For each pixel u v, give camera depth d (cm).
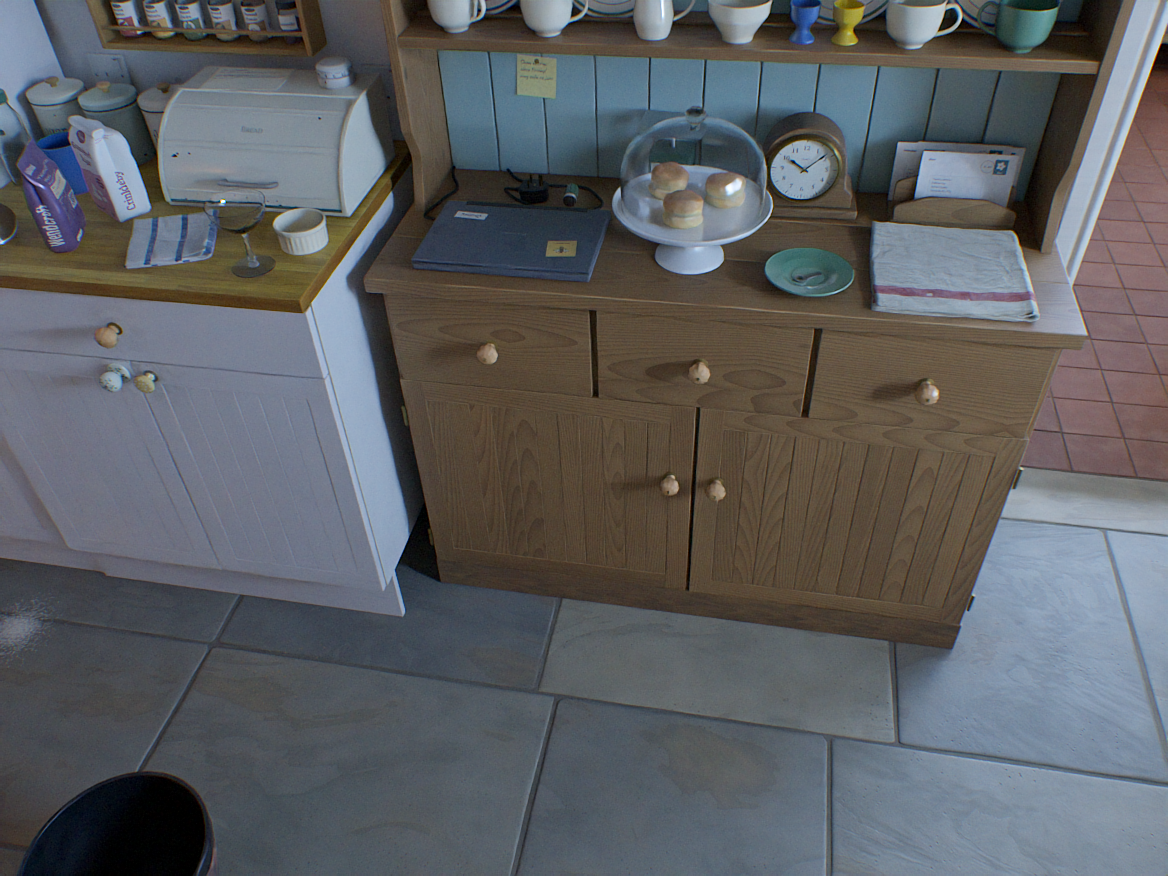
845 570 196.4
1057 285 159.0
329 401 169.8
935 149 172.8
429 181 185.9
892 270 162.5
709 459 182.9
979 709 196.9
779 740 193.1
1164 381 273.4
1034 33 144.7
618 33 161.0
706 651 209.8
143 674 210.1
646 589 213.8
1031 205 175.2
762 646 210.3
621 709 199.6
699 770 188.9
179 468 190.4
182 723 200.6
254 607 223.0
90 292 161.6
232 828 183.1
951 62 149.1
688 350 166.7
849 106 174.5
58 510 208.1
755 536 194.7
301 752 194.6
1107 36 143.4
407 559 232.5
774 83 174.3
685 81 177.2
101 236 171.8
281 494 189.9
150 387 171.7
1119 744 190.1
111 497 201.3
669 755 191.5
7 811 187.2
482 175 195.6
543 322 168.6
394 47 164.1
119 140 168.3
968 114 171.5
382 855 178.2
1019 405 161.3
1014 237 167.5
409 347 178.3
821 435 173.7
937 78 168.7
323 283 161.9
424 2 173.9
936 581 193.5
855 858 174.9
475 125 191.0
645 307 160.6
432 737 196.2
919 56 149.5
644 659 208.7
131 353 171.2
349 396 177.2
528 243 170.1
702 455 182.5
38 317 169.5
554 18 157.1
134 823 174.5
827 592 201.9
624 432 182.6
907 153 174.4
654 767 189.6
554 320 167.8
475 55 181.4
